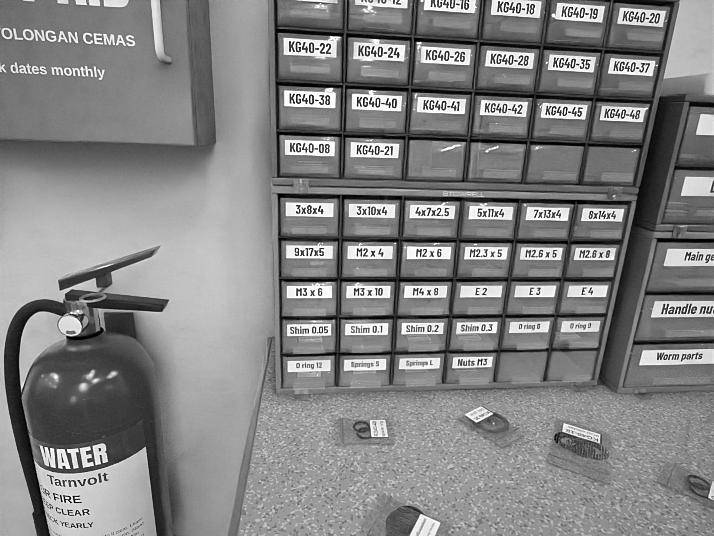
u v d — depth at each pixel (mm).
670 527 368
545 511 379
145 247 622
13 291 620
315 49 423
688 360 555
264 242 639
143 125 474
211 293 652
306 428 472
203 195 610
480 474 418
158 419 598
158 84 464
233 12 550
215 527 776
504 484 407
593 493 400
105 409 515
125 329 649
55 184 585
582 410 522
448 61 440
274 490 390
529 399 540
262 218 628
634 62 460
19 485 710
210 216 619
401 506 375
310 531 352
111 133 473
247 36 559
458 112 455
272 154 447
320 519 363
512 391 555
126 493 557
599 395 554
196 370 685
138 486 568
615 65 459
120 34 447
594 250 518
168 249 626
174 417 705
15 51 442
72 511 536
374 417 494
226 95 577
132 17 444
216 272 644
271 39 417
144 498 580
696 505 392
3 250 602
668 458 448
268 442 449
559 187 491
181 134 481
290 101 434
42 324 638
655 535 360
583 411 520
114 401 520
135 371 548
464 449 450
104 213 603
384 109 446
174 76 464
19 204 588
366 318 601
